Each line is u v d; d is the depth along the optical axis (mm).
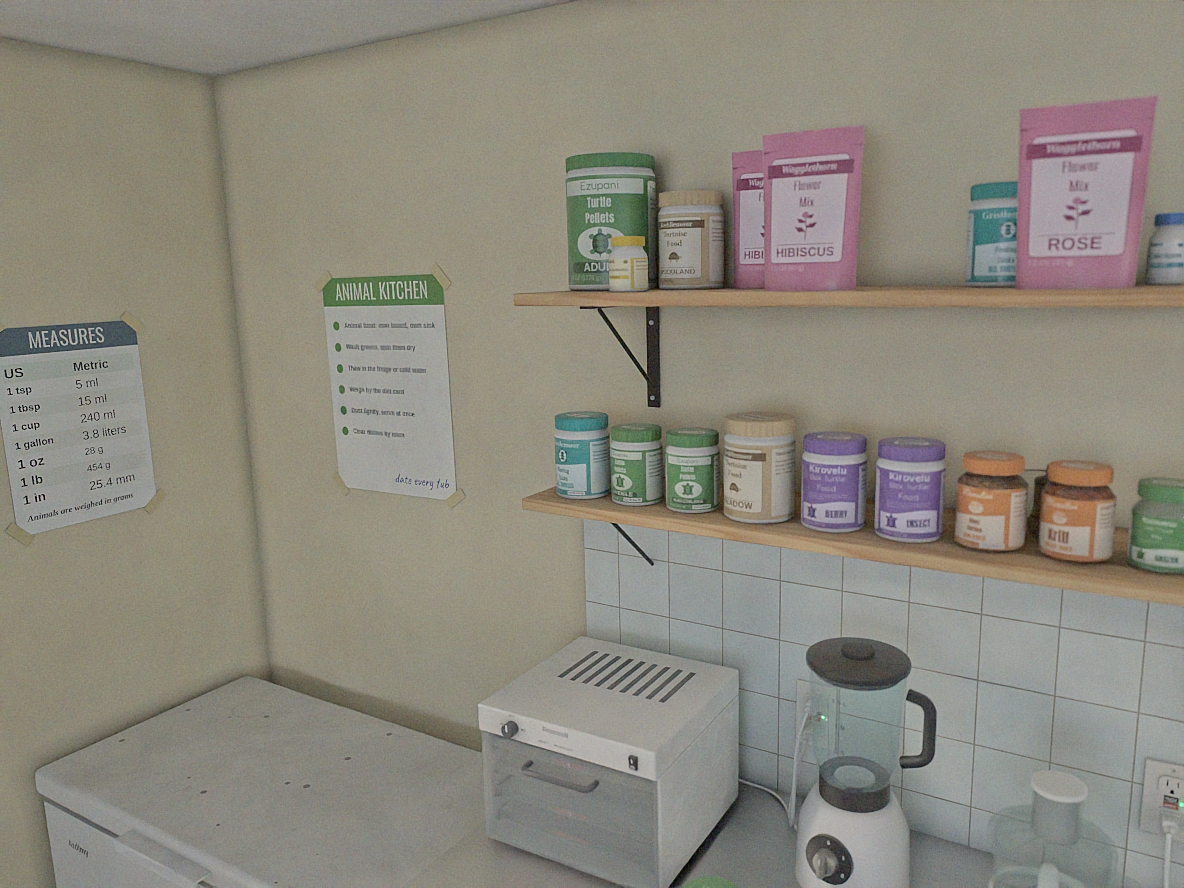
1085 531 1125
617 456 1461
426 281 1894
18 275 1814
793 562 1544
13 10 1583
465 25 1737
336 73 1932
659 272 1487
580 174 1469
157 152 2037
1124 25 1189
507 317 1801
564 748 1375
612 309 1671
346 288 2021
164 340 2086
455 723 2074
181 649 2183
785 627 1573
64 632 1945
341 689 2269
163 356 2087
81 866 1840
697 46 1501
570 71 1634
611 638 1775
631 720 1387
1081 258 1061
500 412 1851
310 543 2237
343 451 2115
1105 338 1261
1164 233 1124
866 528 1313
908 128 1350
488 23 1709
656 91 1553
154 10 1602
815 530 1309
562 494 1526
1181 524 1075
